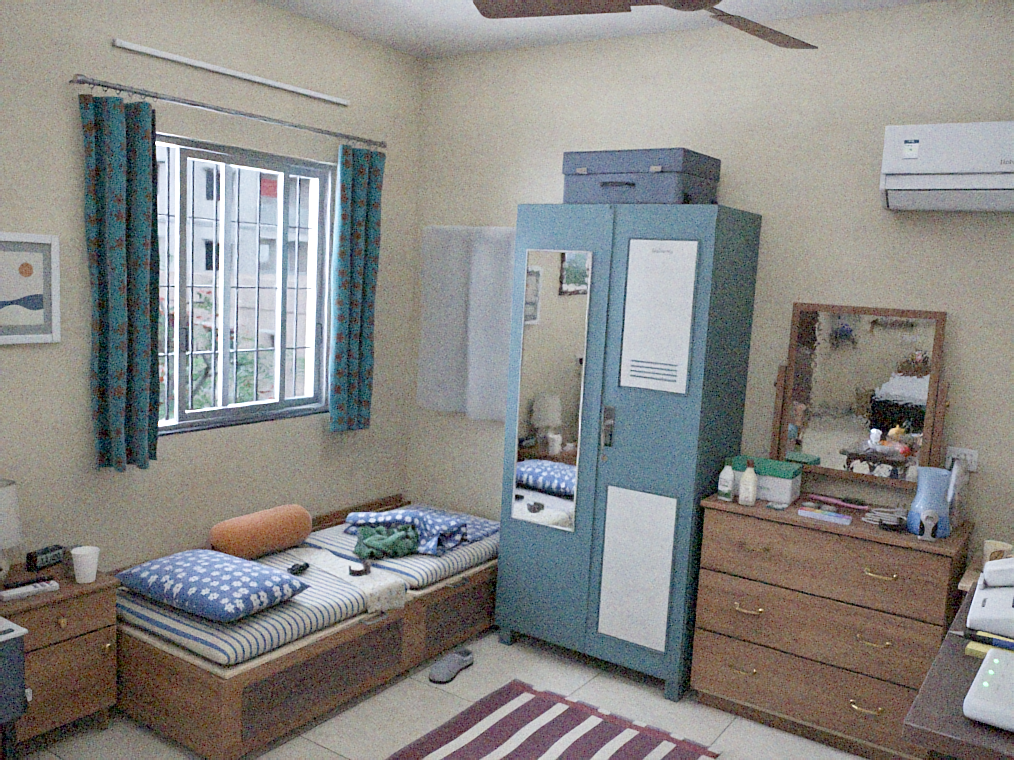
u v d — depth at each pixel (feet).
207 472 12.496
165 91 11.261
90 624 9.866
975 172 10.035
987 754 2.961
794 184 11.857
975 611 4.026
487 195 14.662
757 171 12.121
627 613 11.915
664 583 11.571
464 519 14.449
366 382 14.364
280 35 12.649
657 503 11.538
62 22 10.093
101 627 9.984
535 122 14.036
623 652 12.004
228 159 12.425
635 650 11.898
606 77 13.283
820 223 11.707
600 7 8.029
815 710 10.712
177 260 11.969
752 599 11.049
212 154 12.199
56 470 10.661
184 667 9.663
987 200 10.124
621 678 12.351
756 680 11.102
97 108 10.378
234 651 9.447
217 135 11.977
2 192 9.772
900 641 10.100
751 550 11.006
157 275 11.129
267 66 12.525
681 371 11.207
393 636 11.544
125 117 10.672
